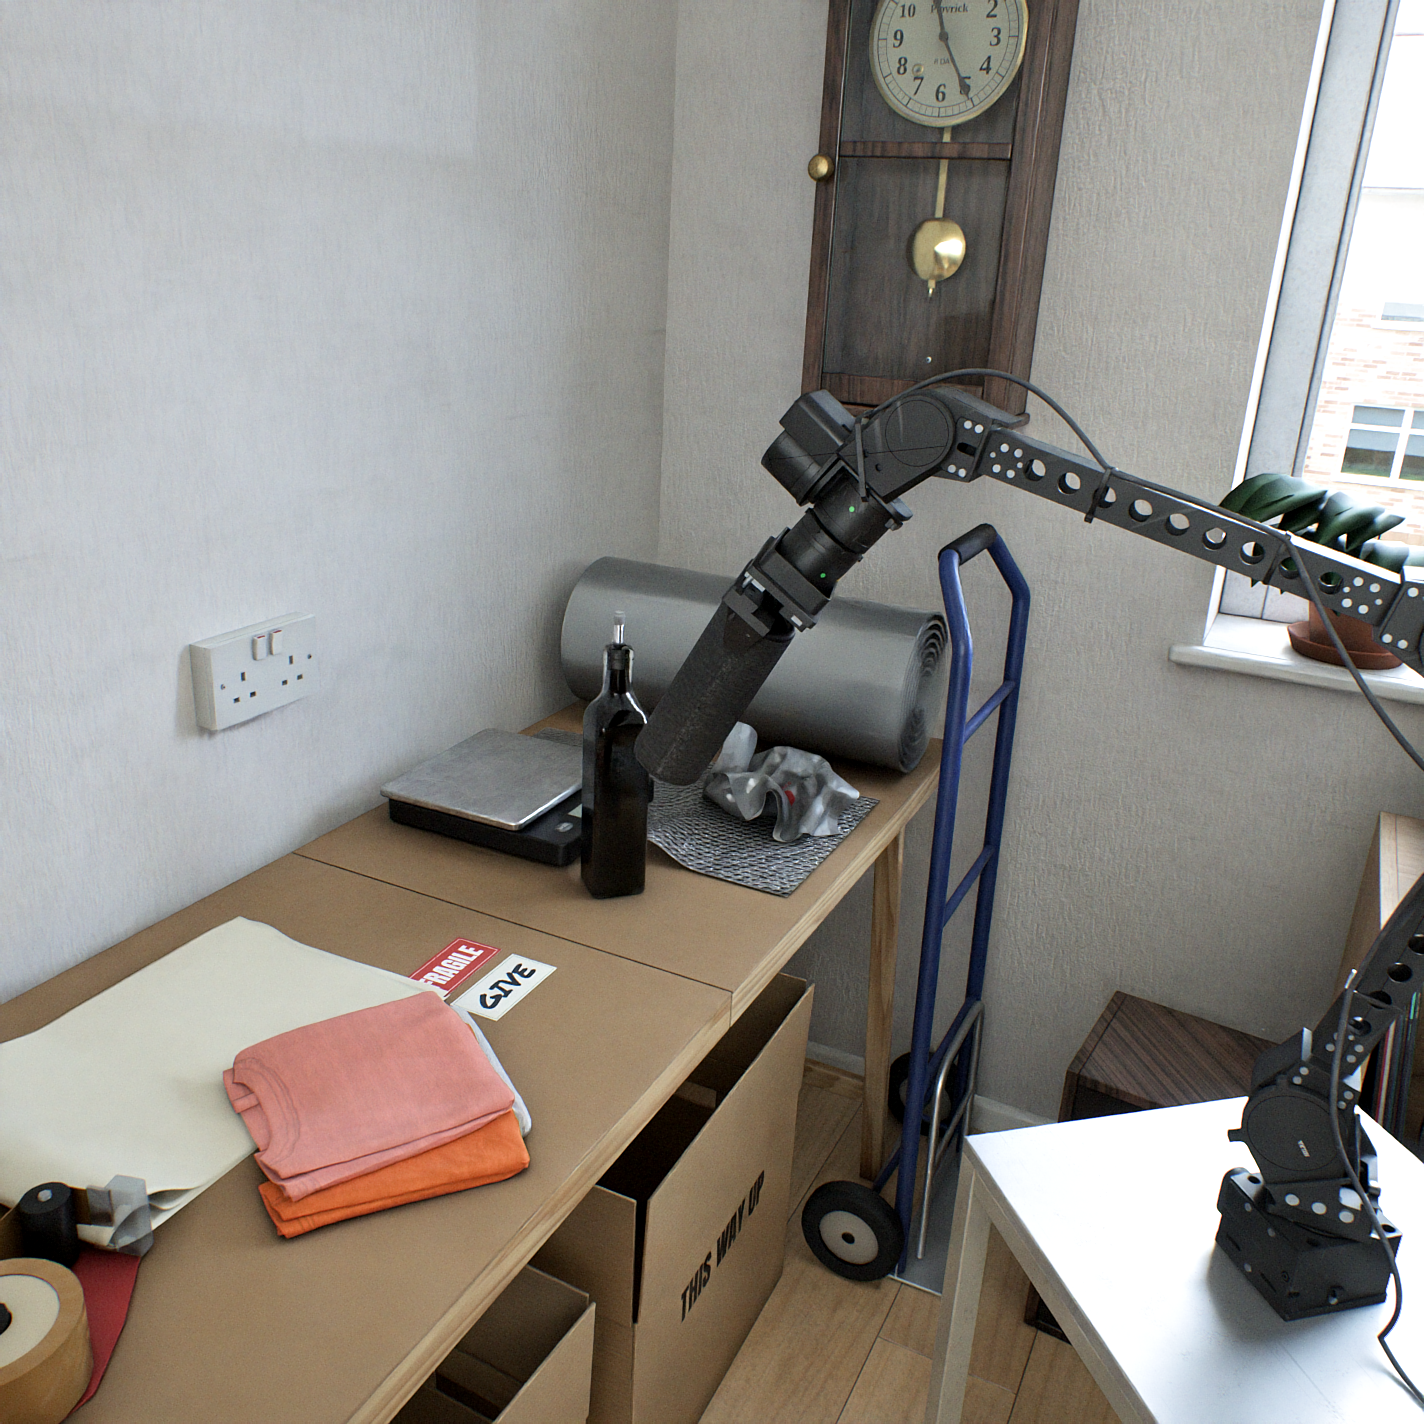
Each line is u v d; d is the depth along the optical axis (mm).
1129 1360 941
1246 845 1811
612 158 1758
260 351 1262
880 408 1007
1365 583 857
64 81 1025
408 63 1368
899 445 943
